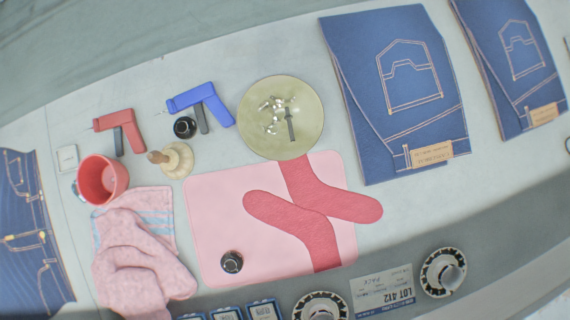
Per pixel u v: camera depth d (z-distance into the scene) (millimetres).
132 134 717
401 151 709
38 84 1552
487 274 726
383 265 728
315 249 725
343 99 740
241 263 703
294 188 729
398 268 727
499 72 710
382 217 732
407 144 709
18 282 720
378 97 711
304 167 731
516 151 737
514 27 719
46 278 720
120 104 742
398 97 708
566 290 282
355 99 711
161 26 1560
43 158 737
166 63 745
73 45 1559
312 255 724
